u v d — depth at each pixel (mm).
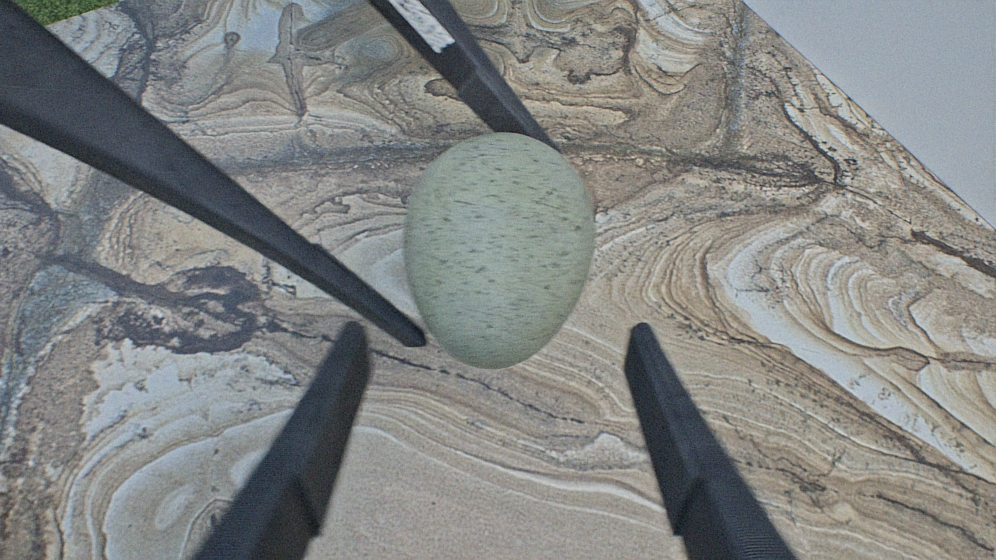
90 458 408
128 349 444
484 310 115
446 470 414
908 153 567
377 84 578
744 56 618
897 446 436
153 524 390
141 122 102
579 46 614
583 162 545
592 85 590
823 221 526
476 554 391
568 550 394
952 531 410
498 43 611
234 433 420
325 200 513
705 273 496
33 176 511
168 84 566
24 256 476
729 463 70
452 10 145
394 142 546
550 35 620
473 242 117
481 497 407
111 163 102
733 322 477
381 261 488
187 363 441
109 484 401
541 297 119
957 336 480
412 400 436
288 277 478
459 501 405
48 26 594
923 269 508
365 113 560
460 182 124
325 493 78
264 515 62
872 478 425
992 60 465
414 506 403
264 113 555
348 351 94
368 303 124
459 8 633
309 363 446
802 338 473
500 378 447
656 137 562
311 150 537
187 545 386
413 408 433
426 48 153
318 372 87
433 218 123
